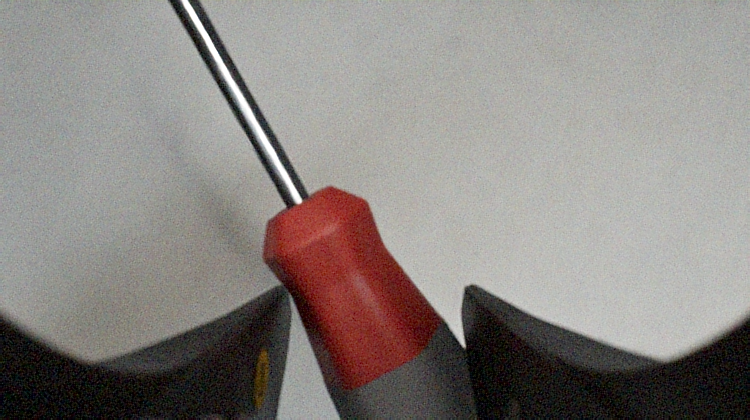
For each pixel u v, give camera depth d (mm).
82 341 457
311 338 137
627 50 505
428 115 496
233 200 482
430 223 472
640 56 503
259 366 113
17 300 467
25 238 479
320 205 128
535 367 87
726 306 449
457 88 501
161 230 478
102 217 482
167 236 476
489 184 479
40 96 511
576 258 462
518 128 490
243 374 102
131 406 61
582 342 89
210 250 472
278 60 513
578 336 92
